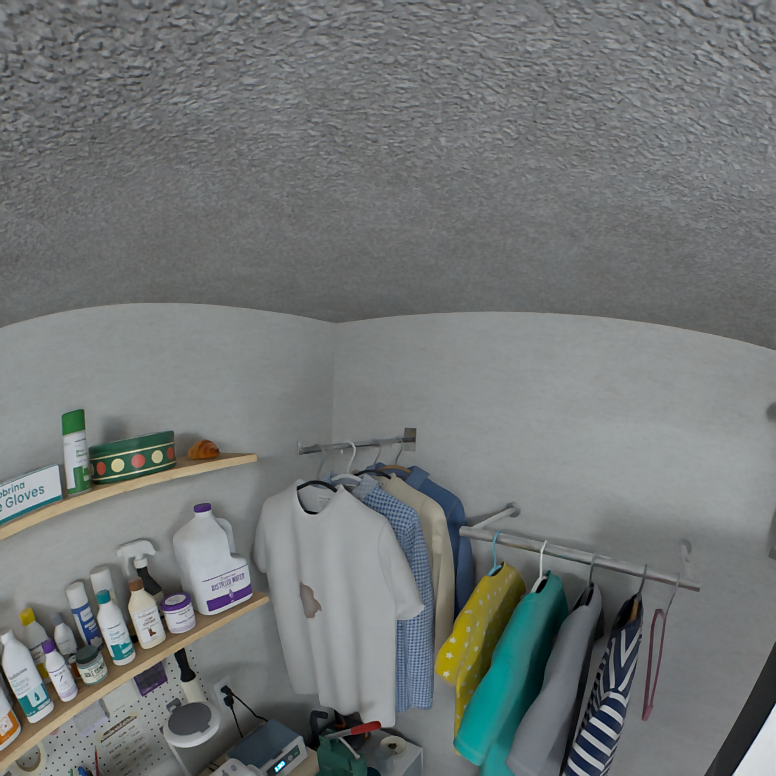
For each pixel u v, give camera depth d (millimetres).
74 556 580
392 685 1072
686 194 253
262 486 1067
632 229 373
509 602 1048
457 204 358
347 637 1036
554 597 979
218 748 1114
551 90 123
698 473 934
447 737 1693
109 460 489
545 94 129
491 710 748
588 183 279
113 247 218
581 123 168
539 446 1057
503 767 910
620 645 755
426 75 101
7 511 311
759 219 249
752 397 801
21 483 325
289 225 368
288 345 957
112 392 544
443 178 290
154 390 644
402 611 941
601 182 272
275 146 165
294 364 1008
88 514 590
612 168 239
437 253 537
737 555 979
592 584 980
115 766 727
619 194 291
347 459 1293
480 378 1027
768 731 362
